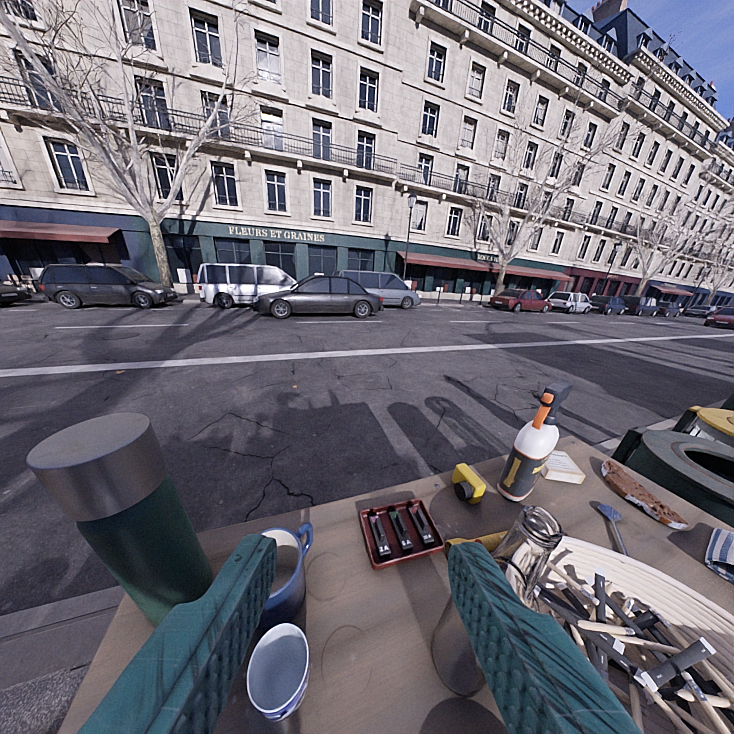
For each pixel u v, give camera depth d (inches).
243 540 2.79
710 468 29.00
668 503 18.54
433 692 9.24
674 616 10.39
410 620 11.43
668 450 26.71
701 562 14.23
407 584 12.91
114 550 7.90
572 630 9.75
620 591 11.56
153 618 10.03
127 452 7.35
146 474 8.05
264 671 8.88
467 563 2.63
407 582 13.00
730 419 33.92
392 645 10.54
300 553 10.97
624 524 16.70
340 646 10.42
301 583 11.11
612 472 21.17
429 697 9.11
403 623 11.31
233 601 2.02
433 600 12.25
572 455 23.94
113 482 7.15
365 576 13.20
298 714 8.55
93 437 7.46
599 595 10.47
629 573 11.39
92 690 8.64
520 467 17.13
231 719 8.33
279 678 9.25
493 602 2.14
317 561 13.80
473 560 2.67
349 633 10.86
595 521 16.90
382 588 12.68
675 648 9.17
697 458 30.00
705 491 21.77
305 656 9.21
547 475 20.61
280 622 10.52
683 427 38.73
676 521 16.33
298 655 9.55
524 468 16.93
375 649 10.39
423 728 8.39
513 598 2.17
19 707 25.30
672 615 10.44
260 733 8.09
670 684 9.16
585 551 12.18
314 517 16.47
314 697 8.97
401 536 14.93
